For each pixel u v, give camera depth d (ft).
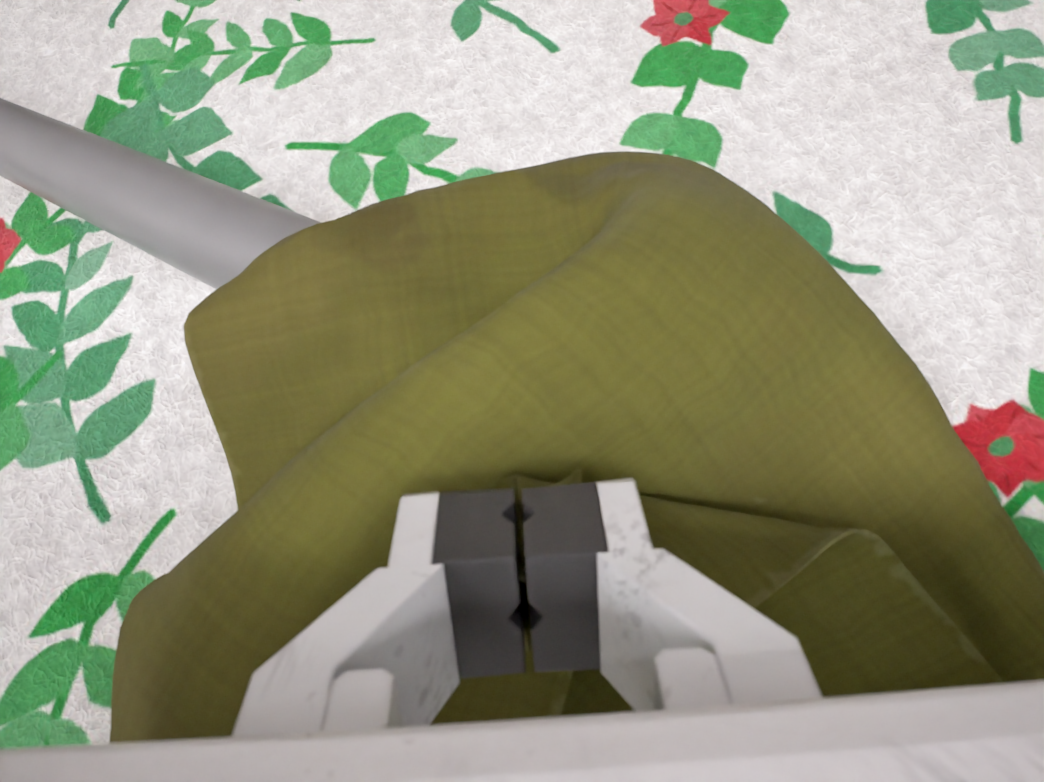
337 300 0.518
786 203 0.613
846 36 0.669
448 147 0.669
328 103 0.701
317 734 0.219
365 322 0.521
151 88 0.732
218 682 0.410
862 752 0.197
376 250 0.521
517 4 0.723
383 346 0.523
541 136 0.663
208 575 0.420
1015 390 0.537
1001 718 0.204
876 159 0.620
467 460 0.419
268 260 0.520
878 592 0.465
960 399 0.538
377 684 0.261
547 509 0.346
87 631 0.544
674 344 0.444
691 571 0.303
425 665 0.319
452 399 0.414
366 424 0.415
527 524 0.338
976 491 0.482
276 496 0.418
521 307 0.427
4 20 0.793
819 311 0.480
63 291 0.650
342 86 0.707
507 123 0.672
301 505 0.411
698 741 0.205
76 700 0.527
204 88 0.719
